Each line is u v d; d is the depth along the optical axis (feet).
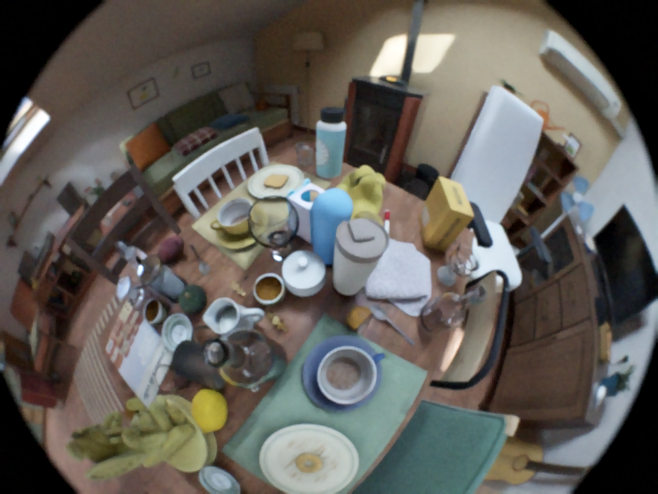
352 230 0.926
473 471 0.376
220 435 0.842
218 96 5.251
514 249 4.789
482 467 0.358
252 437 0.860
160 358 1.052
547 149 2.384
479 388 2.842
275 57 5.102
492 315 1.207
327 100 6.007
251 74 5.995
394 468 0.830
